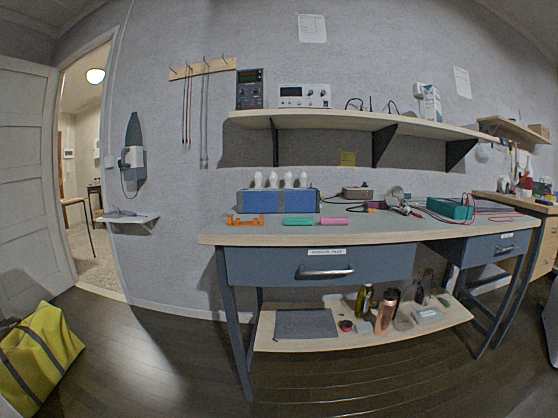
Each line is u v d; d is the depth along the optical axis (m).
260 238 0.463
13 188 0.651
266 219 0.590
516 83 0.805
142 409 0.493
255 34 0.875
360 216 0.607
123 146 1.006
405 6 0.782
